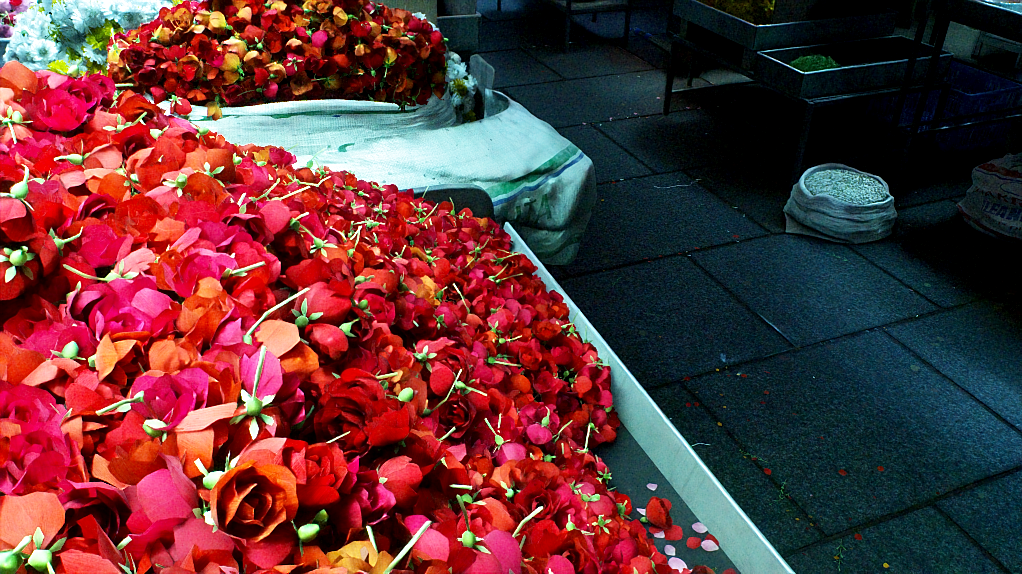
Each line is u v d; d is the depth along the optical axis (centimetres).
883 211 313.5
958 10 299.0
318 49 132.8
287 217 61.2
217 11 128.4
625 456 108.2
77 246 47.7
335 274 55.3
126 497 31.4
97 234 47.5
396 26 141.5
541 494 63.7
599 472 95.6
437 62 146.2
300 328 53.5
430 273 103.1
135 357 40.0
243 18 129.5
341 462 34.7
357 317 56.1
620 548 77.0
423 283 92.8
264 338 41.1
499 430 70.6
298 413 43.2
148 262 45.2
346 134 138.5
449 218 132.7
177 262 44.8
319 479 32.8
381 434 43.5
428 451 45.4
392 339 58.7
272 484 30.2
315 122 135.1
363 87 139.0
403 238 115.8
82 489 30.9
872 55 372.3
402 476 43.3
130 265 44.9
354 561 29.9
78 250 46.2
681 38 400.6
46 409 35.9
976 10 292.5
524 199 149.1
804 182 340.2
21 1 186.2
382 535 35.2
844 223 311.4
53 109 59.9
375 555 31.9
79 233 47.7
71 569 24.7
